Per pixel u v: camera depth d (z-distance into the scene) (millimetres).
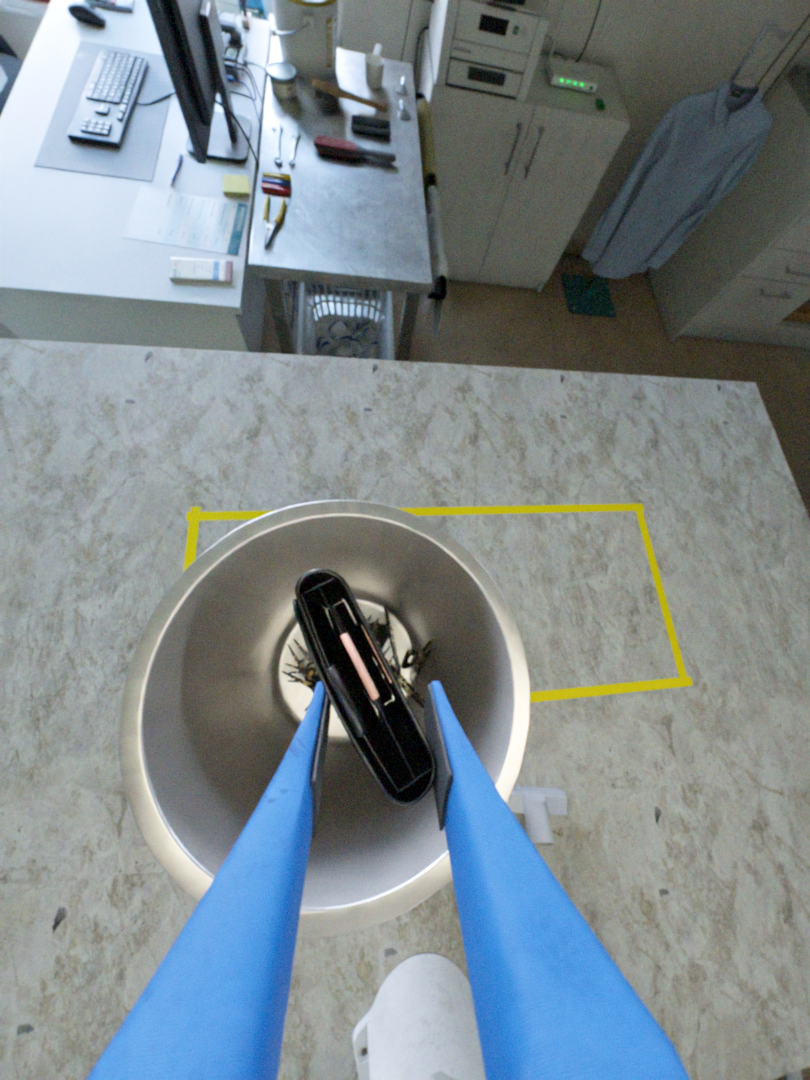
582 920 64
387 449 733
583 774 614
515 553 711
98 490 623
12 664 534
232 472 669
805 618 773
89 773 512
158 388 694
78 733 523
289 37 1059
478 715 361
